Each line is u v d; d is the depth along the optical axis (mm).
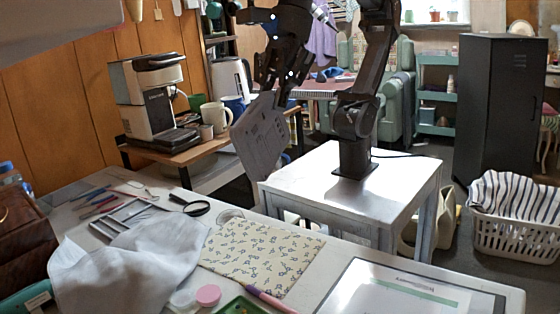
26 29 79
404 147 2853
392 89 2457
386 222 580
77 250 573
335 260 558
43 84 920
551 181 1977
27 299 374
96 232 724
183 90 1359
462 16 2532
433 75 2861
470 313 399
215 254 609
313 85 2140
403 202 632
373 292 467
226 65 1256
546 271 1285
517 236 1339
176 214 722
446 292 441
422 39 2799
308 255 576
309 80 2331
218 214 746
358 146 730
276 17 520
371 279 493
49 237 486
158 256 605
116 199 874
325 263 554
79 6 89
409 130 2722
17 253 446
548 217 1447
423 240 858
